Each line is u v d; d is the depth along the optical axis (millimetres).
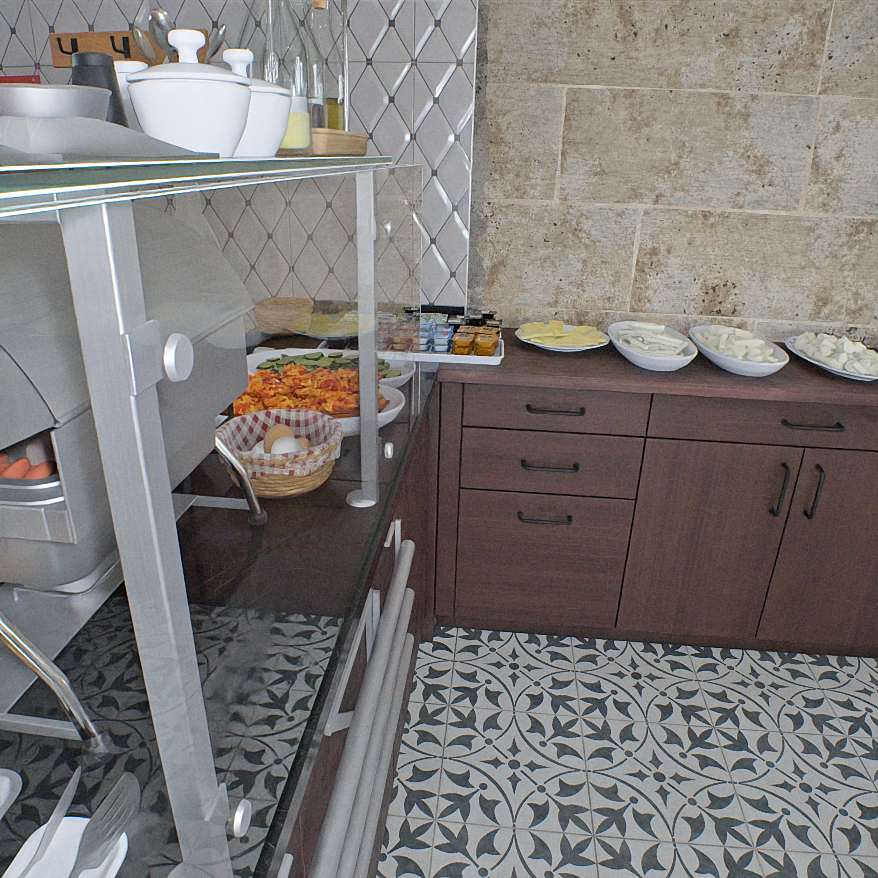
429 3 1658
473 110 1743
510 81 1721
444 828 1384
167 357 291
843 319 1859
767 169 1735
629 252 1854
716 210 1791
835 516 1656
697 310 1893
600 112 1727
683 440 1623
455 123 1760
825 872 1294
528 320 1954
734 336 1693
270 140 491
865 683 1789
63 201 233
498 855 1330
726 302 1876
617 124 1733
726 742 1603
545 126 1753
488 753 1567
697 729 1641
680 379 1548
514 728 1638
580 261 1876
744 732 1632
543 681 1789
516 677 1802
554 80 1710
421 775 1506
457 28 1673
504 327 1970
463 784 1486
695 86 1679
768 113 1684
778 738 1614
